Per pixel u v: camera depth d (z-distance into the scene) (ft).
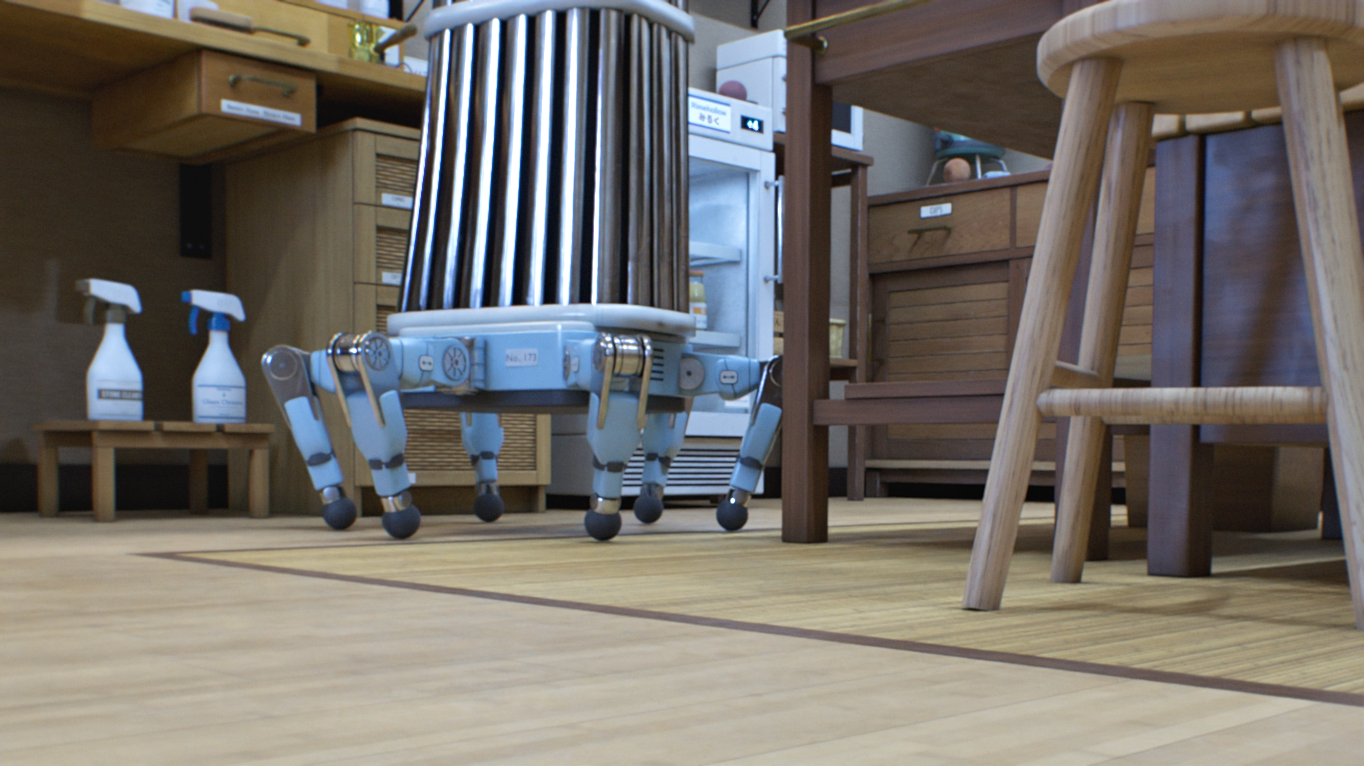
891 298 13.381
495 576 4.272
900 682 2.313
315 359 6.638
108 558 4.848
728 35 12.290
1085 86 3.459
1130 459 7.903
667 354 6.696
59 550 5.218
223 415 7.888
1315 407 3.200
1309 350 4.197
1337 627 3.167
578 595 3.712
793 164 6.041
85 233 8.605
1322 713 2.063
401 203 8.194
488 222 6.450
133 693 2.137
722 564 4.841
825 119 6.041
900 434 13.354
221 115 7.456
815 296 6.039
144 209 8.847
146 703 2.053
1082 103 3.456
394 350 5.909
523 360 6.240
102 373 7.394
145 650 2.603
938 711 2.049
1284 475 7.495
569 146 6.230
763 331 10.343
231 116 7.493
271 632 2.883
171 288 8.984
